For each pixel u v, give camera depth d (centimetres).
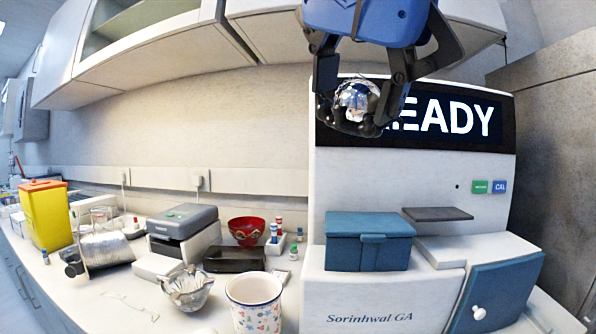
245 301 31.8
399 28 10.1
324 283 23.9
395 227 24.3
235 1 37.2
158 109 79.3
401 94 14.3
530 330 14.9
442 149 28.9
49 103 64.5
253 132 73.7
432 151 29.4
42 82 55.1
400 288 22.5
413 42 10.6
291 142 72.0
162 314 29.1
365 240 22.6
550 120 28.2
